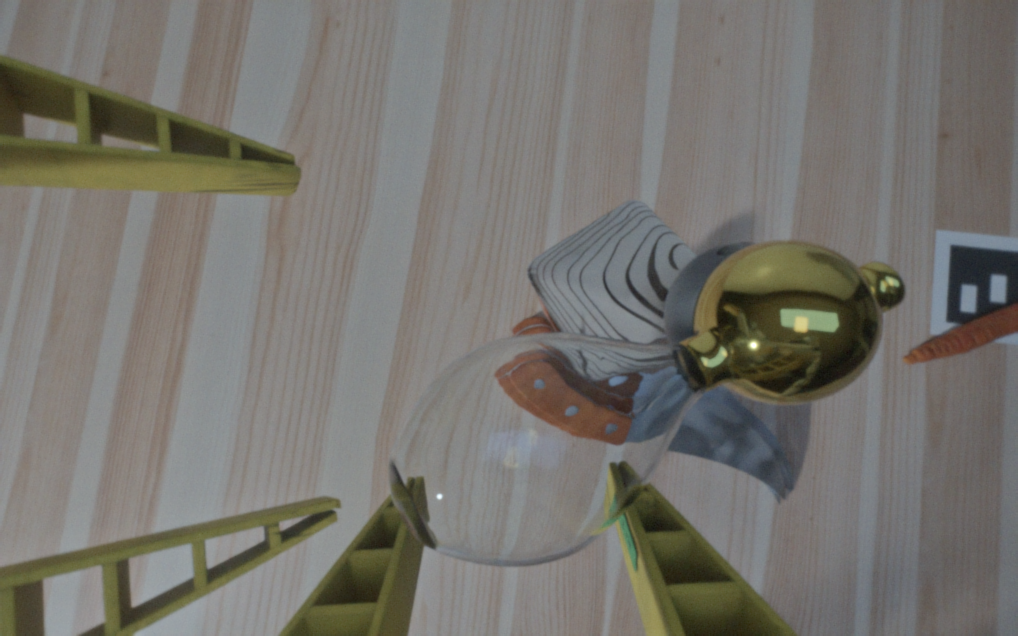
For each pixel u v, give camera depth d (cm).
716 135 47.8
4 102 9.6
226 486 48.0
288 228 50.2
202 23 53.5
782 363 9.1
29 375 50.8
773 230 46.4
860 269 9.4
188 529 9.9
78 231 52.1
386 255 49.1
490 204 48.8
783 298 9.0
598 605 44.1
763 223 46.5
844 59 47.5
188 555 47.5
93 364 50.4
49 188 52.9
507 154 49.2
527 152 49.1
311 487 47.3
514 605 44.7
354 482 47.0
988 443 43.0
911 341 44.4
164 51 53.5
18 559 48.8
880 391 44.2
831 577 42.9
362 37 51.8
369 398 47.8
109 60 53.9
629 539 10.0
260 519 10.0
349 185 50.2
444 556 45.6
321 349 48.6
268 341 49.2
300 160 50.9
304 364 48.6
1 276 52.2
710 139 47.8
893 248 45.4
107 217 52.0
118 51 54.0
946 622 41.8
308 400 48.2
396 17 51.8
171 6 54.0
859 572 42.8
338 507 10.8
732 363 9.7
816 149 46.9
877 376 44.3
